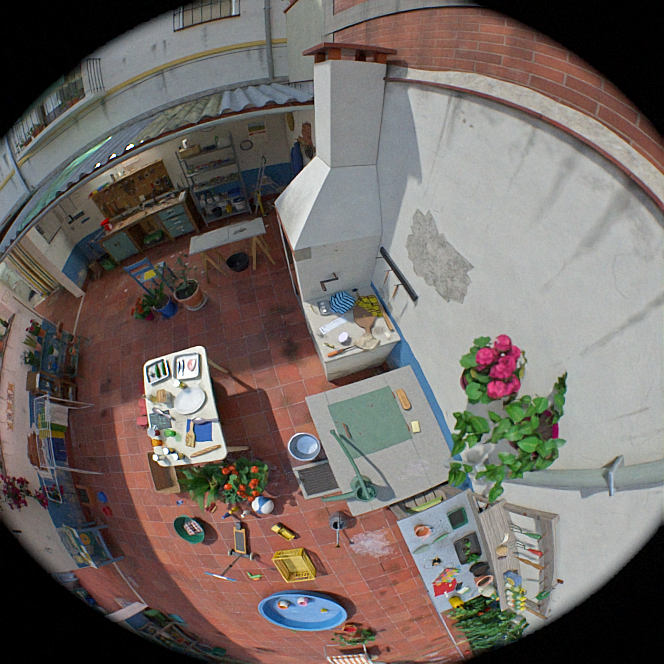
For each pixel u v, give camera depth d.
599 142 0.146
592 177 0.242
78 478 1.590
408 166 0.966
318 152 1.238
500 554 0.635
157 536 1.454
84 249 3.115
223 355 2.665
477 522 1.107
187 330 2.822
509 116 0.340
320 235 1.461
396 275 1.574
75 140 1.083
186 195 3.118
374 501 1.366
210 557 1.429
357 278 1.999
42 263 2.019
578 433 0.486
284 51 1.320
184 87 1.429
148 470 1.918
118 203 2.776
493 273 0.790
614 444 0.314
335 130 0.934
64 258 2.540
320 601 1.164
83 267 3.180
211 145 2.689
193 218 3.491
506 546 0.692
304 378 2.550
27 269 2.262
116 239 2.975
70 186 0.946
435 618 0.778
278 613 0.981
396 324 1.903
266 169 3.572
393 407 1.709
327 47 0.390
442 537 1.077
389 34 0.326
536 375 0.696
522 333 0.732
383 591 1.244
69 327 2.844
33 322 1.638
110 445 1.989
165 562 1.232
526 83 0.187
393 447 1.568
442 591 0.764
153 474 1.747
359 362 2.203
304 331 2.821
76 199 2.103
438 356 1.419
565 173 0.317
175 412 1.671
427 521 1.183
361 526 1.762
